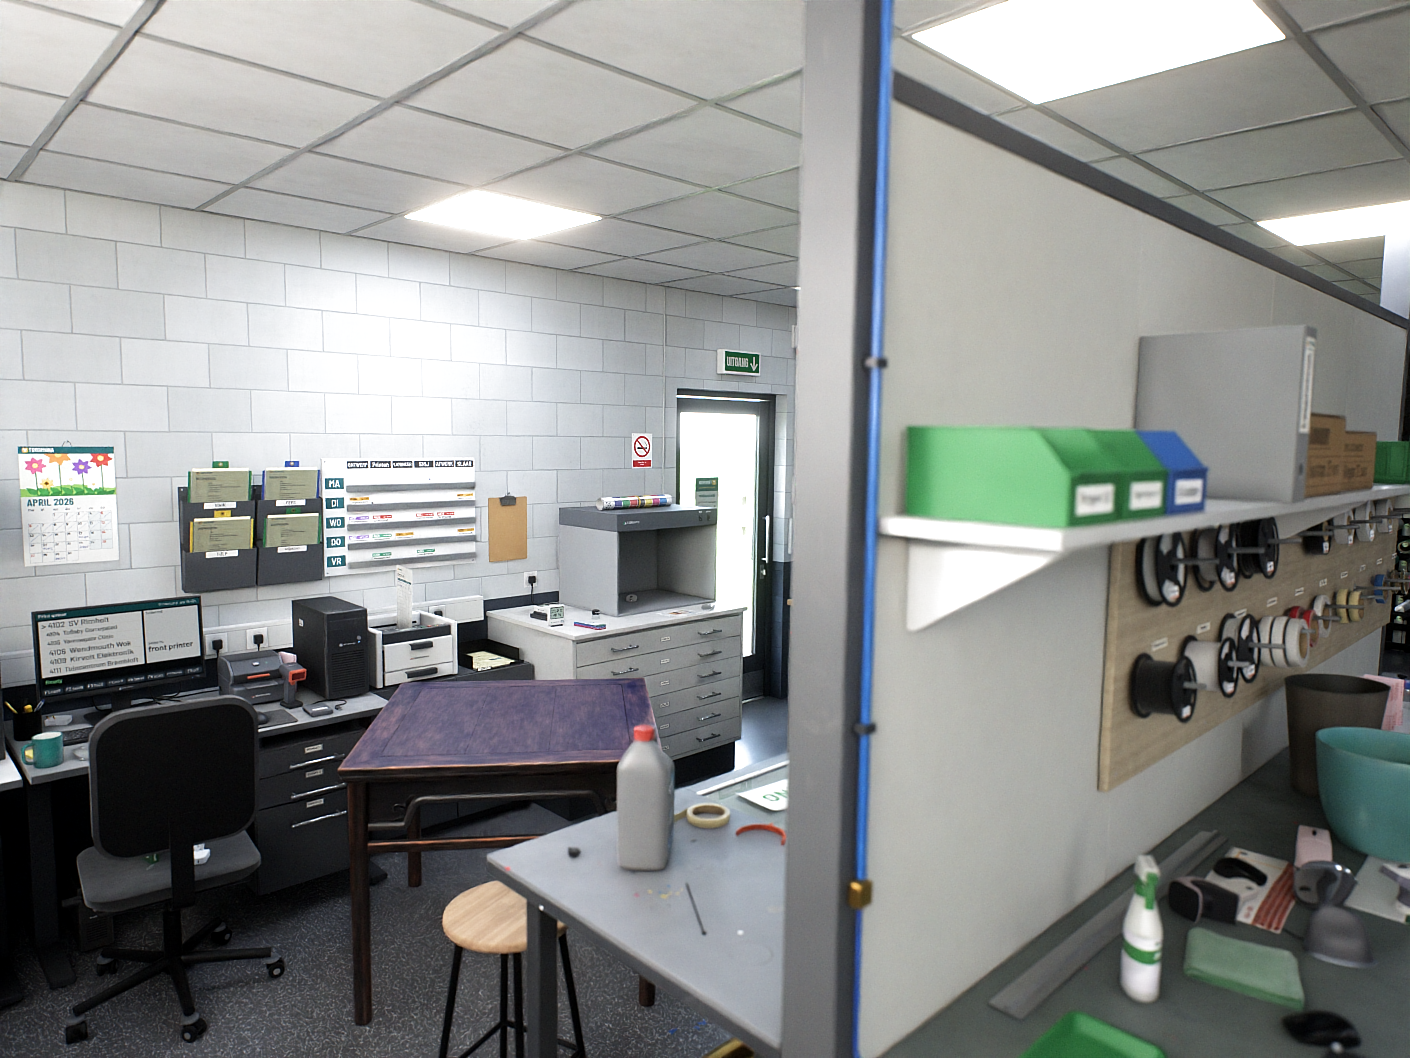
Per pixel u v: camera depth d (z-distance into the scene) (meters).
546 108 2.494
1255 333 1.698
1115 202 1.735
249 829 3.404
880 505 1.294
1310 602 2.844
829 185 1.230
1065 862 1.812
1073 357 1.666
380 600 4.359
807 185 1.257
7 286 3.302
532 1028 2.018
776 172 3.051
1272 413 1.685
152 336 3.626
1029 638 1.634
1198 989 1.574
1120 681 1.869
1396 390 3.574
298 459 4.048
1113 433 1.390
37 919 3.160
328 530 4.150
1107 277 1.737
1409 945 1.721
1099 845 1.922
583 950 3.257
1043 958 1.658
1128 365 1.834
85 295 3.465
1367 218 3.551
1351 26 1.942
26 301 3.343
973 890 1.565
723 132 2.669
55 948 3.161
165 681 3.507
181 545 3.752
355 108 2.511
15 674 3.364
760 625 6.396
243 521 3.819
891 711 1.353
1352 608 2.786
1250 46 2.032
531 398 4.844
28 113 2.584
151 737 2.616
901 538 1.336
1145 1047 1.383
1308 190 3.200
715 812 2.235
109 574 3.589
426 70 2.241
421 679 4.061
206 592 3.834
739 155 2.884
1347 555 3.129
